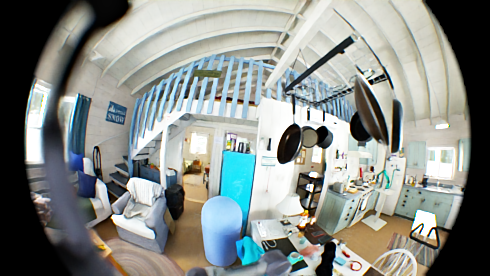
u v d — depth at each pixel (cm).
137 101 170.8
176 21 96.2
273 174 168.8
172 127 256.6
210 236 86.2
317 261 41.0
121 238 41.1
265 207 164.5
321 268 30.4
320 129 94.1
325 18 43.9
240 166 162.8
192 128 571.5
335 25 108.4
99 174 80.5
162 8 57.8
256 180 164.6
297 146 64.7
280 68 146.0
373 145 183.8
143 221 77.8
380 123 26.3
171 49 155.5
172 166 255.2
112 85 112.1
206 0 83.1
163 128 184.6
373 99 28.1
